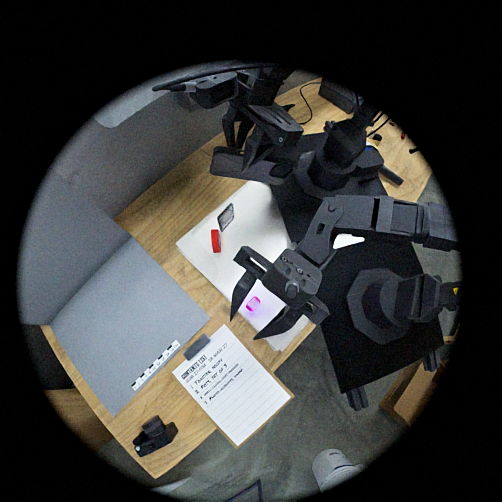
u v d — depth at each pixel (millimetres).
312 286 173
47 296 515
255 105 225
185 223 656
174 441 526
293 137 234
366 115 377
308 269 188
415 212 186
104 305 602
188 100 489
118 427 534
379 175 682
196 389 550
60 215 398
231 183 683
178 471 1231
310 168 561
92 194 542
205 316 589
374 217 256
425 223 175
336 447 1242
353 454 1223
